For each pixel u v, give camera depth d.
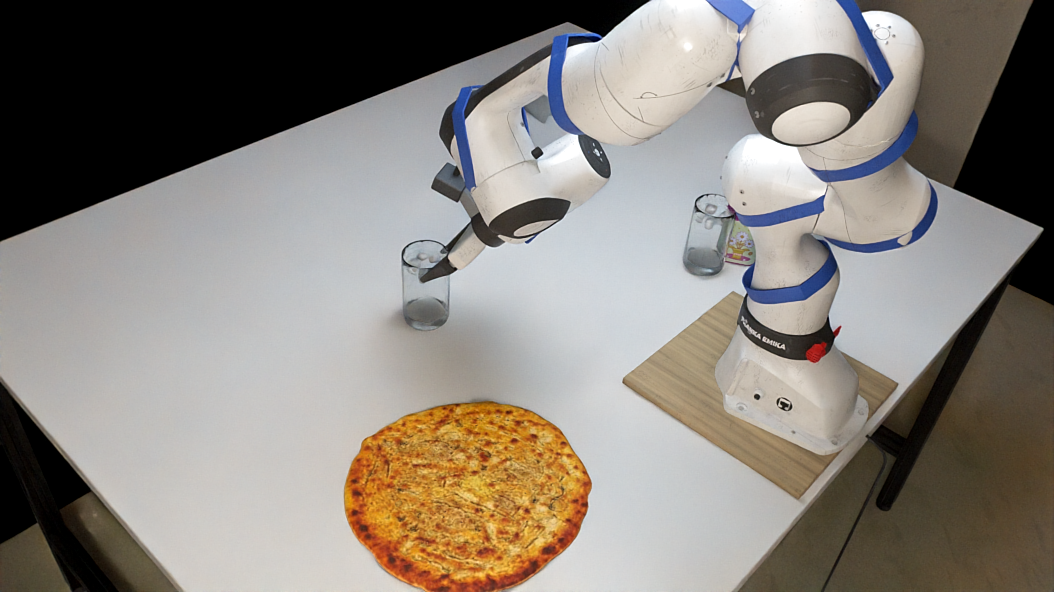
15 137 1.610
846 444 1.244
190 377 1.275
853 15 0.800
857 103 0.784
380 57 2.180
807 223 1.102
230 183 1.656
